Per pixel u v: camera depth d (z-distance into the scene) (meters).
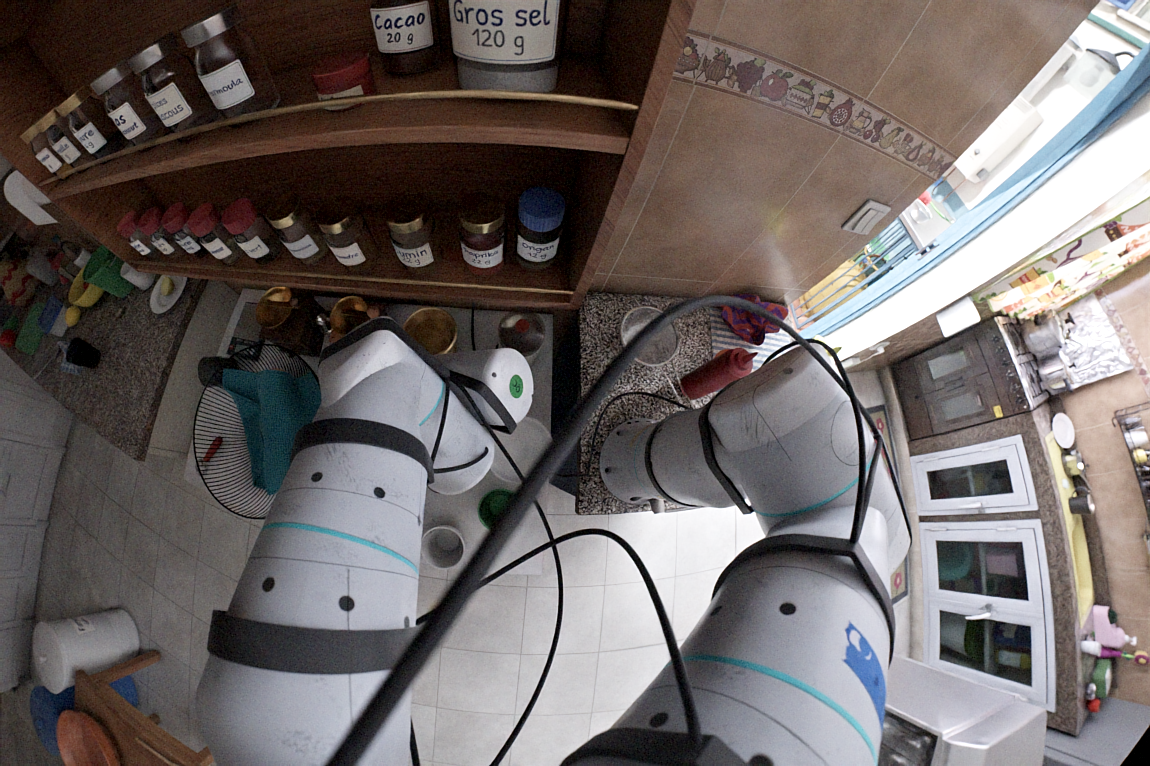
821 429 0.147
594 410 0.070
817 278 0.558
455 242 0.448
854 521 0.085
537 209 0.344
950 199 0.998
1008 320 0.548
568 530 1.105
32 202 0.275
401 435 0.210
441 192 0.459
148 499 0.969
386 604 0.107
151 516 0.924
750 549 0.121
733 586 0.105
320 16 0.234
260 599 0.082
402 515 0.162
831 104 0.245
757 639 0.063
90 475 0.934
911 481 0.879
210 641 0.059
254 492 0.539
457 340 0.754
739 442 0.192
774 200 0.399
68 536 0.678
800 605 0.067
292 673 0.058
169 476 1.065
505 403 0.363
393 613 0.106
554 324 0.855
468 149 0.390
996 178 0.642
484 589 0.973
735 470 0.200
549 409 0.672
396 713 0.064
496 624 0.888
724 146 0.342
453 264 0.429
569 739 0.561
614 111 0.211
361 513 0.143
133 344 0.583
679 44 0.132
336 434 0.185
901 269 0.782
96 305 0.641
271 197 0.474
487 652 0.816
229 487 0.535
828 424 0.145
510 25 0.159
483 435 0.353
